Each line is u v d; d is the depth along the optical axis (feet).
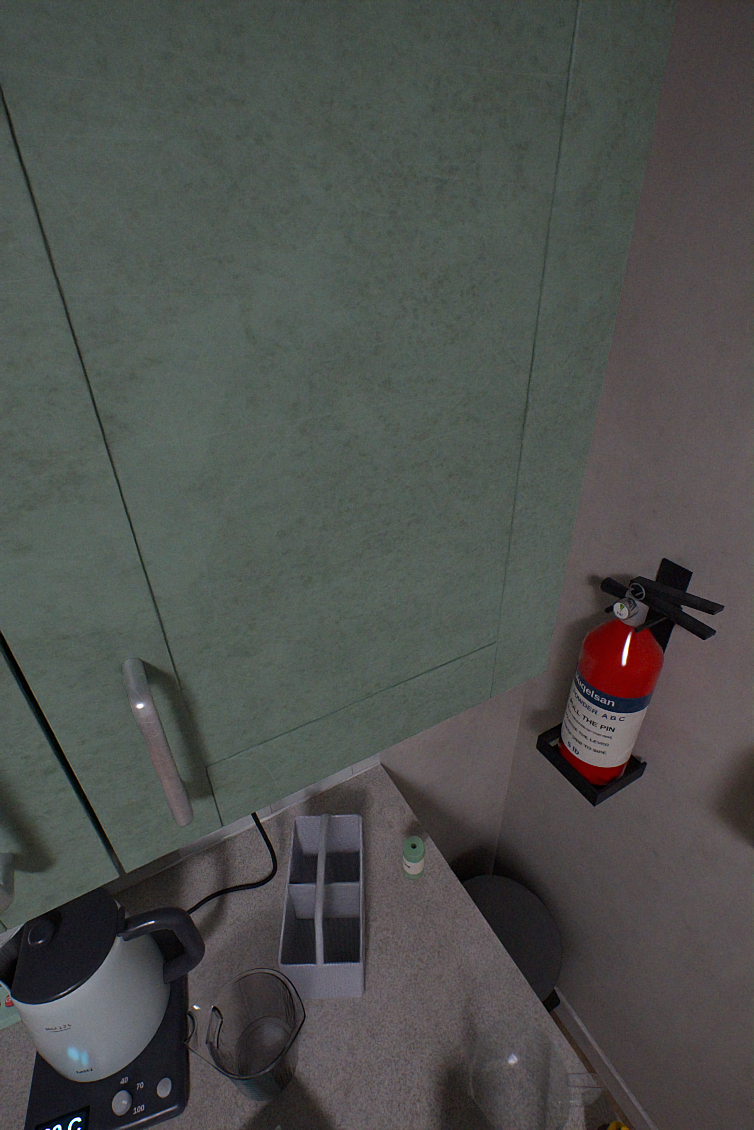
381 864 2.726
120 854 1.079
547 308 0.967
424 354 0.896
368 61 0.665
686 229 1.979
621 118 0.863
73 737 0.900
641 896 3.254
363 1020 2.199
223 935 2.471
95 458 0.717
